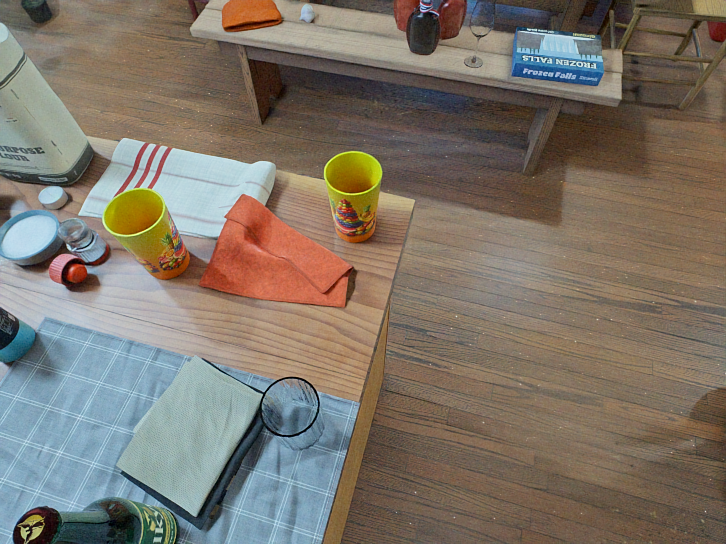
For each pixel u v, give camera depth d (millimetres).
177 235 671
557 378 1574
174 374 632
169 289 701
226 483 549
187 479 554
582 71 1618
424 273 1789
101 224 764
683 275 1775
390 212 772
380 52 1765
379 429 1494
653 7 1892
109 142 860
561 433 1483
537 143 1884
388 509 1377
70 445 586
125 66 2448
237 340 658
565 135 2162
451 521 1359
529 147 2025
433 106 2270
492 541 1333
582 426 1493
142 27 2624
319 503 550
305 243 733
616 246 1845
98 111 2272
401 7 1757
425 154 2107
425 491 1401
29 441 589
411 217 796
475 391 1554
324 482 562
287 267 704
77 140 789
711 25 2539
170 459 565
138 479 559
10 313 623
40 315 680
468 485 1408
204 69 2429
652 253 1827
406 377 1581
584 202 1959
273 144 2148
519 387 1560
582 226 1895
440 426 1497
